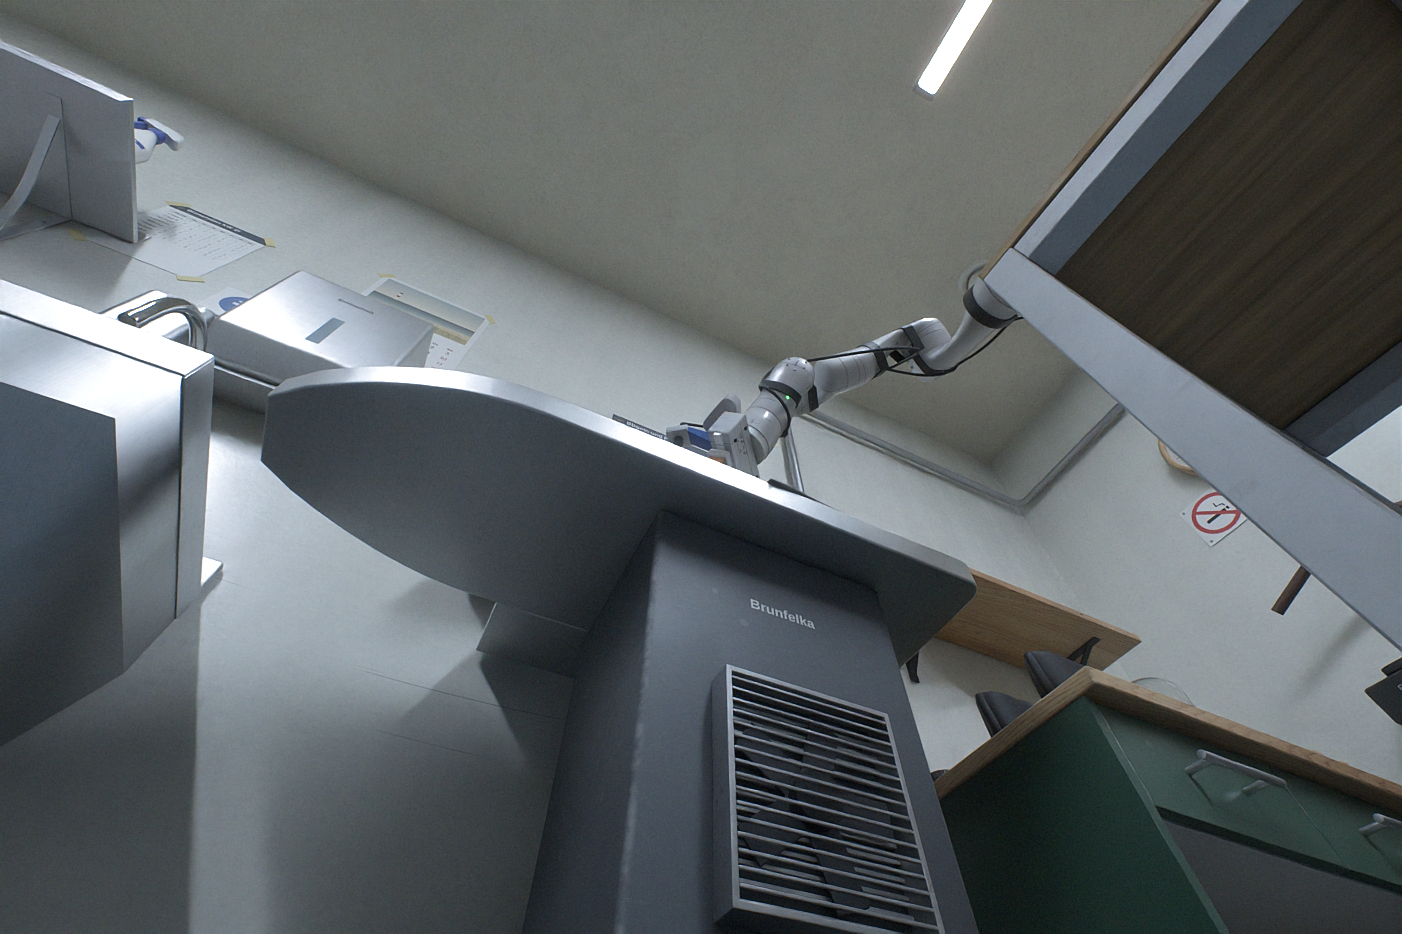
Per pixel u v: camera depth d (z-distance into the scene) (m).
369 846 0.737
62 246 1.255
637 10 1.874
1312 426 0.709
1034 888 0.832
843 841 0.523
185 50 1.933
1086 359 0.465
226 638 0.838
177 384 0.623
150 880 0.639
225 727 0.762
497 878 0.769
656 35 1.910
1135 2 1.873
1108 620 2.018
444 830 0.782
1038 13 1.884
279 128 2.050
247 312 1.147
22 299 0.609
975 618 1.544
